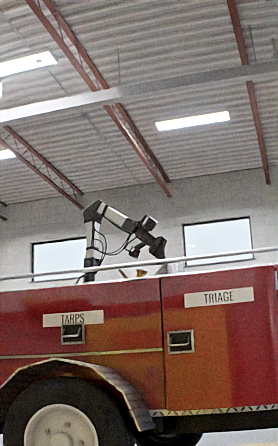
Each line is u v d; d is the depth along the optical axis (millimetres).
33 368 2381
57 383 2293
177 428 2519
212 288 2406
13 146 9826
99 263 2790
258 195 11122
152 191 11802
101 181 11627
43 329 2574
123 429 2179
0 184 11583
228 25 6728
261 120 9259
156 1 6299
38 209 12471
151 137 9758
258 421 2424
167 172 11400
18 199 12518
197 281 2433
